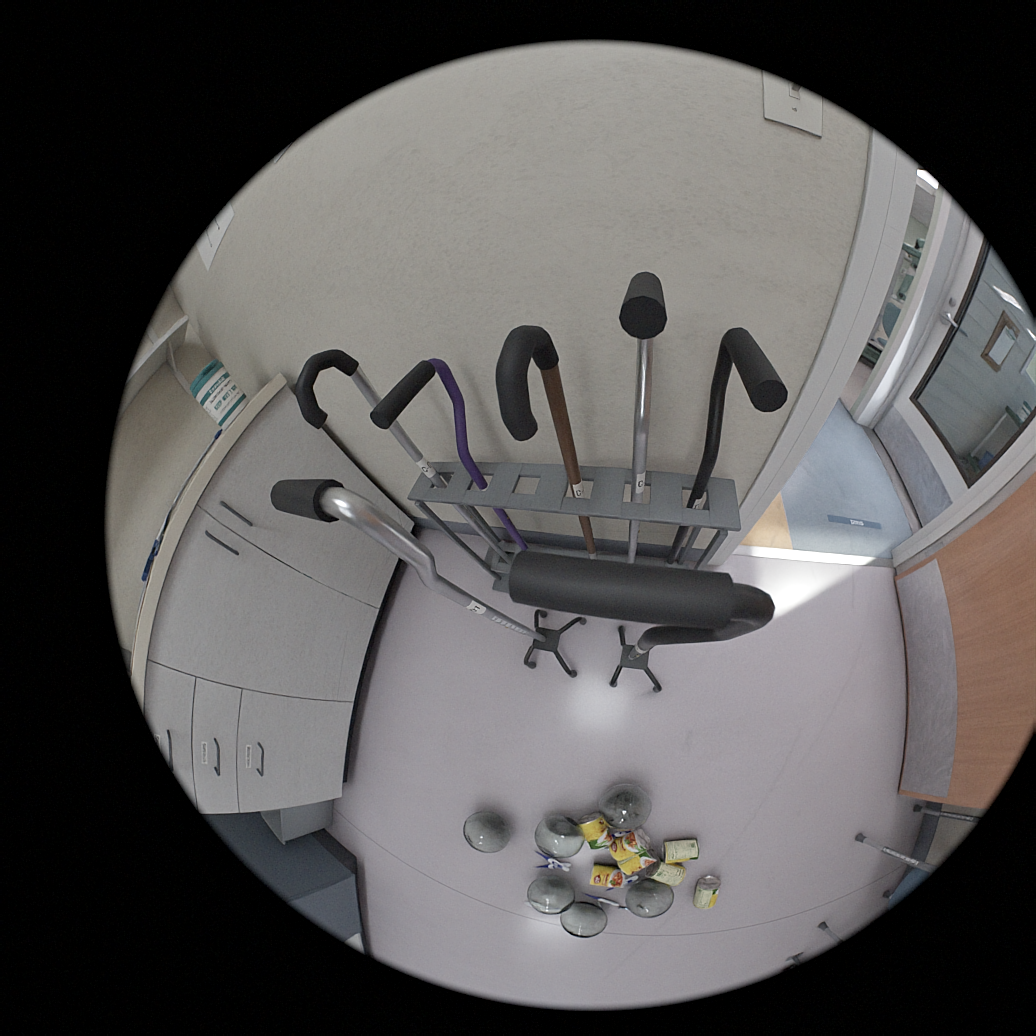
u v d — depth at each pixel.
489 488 0.514
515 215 0.192
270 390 0.336
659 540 0.867
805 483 1.082
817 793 0.442
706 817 0.494
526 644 0.854
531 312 0.322
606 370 0.398
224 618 0.252
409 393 0.287
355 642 0.710
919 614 0.575
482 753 0.661
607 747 0.664
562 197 0.172
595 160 0.126
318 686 0.517
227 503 0.279
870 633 0.693
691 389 0.398
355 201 0.114
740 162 0.094
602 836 0.457
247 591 0.334
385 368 0.413
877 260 0.113
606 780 0.605
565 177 0.148
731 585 0.129
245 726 0.215
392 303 0.291
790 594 0.839
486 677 0.800
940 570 0.503
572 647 0.839
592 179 0.149
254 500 0.359
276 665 0.385
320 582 0.650
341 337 0.332
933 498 0.768
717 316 0.282
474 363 0.408
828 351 0.255
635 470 0.414
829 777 0.462
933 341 0.537
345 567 0.691
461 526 1.037
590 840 0.448
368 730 0.672
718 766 0.586
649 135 0.089
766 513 1.022
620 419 0.484
